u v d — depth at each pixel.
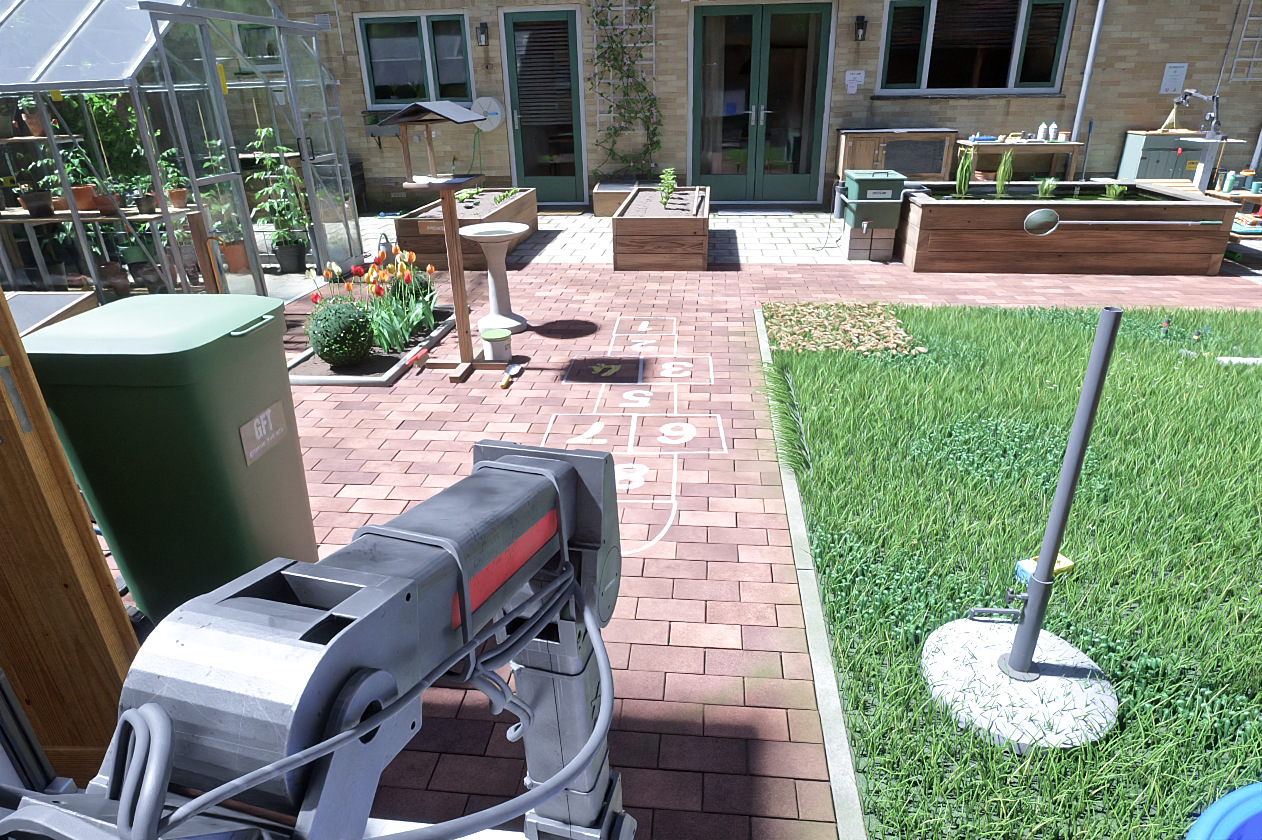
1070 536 2.423
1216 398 3.525
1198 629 1.977
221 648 0.216
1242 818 0.420
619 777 0.601
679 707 1.871
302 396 3.848
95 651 1.471
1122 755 1.626
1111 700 1.770
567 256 6.877
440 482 2.971
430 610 0.279
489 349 4.197
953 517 2.511
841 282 5.791
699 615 2.197
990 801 1.547
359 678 0.223
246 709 0.205
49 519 1.338
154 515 1.869
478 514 0.342
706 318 4.972
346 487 2.952
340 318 3.981
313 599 0.261
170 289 4.519
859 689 1.887
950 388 3.600
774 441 3.252
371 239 7.909
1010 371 3.739
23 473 1.297
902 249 6.388
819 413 3.491
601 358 4.284
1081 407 1.548
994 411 3.298
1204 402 3.428
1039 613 1.758
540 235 7.889
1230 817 0.420
